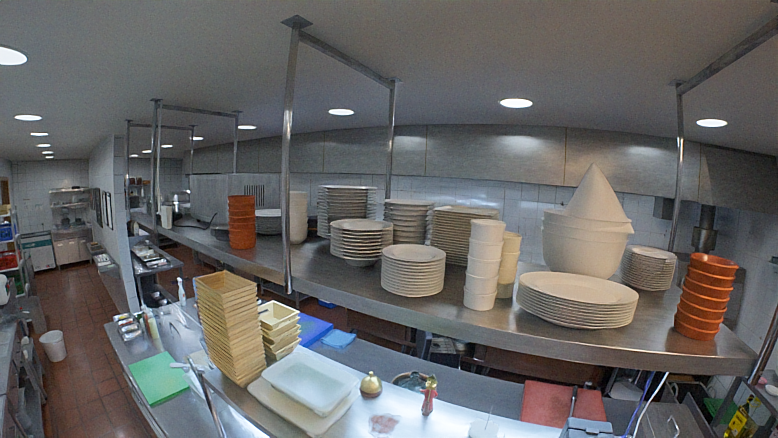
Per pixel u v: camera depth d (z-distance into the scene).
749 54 0.376
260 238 1.266
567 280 0.643
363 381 0.929
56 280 3.389
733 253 1.563
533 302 0.583
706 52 0.434
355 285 0.779
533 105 1.572
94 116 1.347
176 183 7.087
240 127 2.740
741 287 1.327
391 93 1.238
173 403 1.087
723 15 0.284
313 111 2.145
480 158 2.363
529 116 1.859
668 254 0.688
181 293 2.152
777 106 0.513
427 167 2.603
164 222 1.337
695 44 0.428
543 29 0.637
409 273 0.673
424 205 1.048
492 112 1.891
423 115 2.194
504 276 0.697
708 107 0.831
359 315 3.287
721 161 1.301
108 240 2.762
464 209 1.106
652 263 0.677
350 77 1.219
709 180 1.338
